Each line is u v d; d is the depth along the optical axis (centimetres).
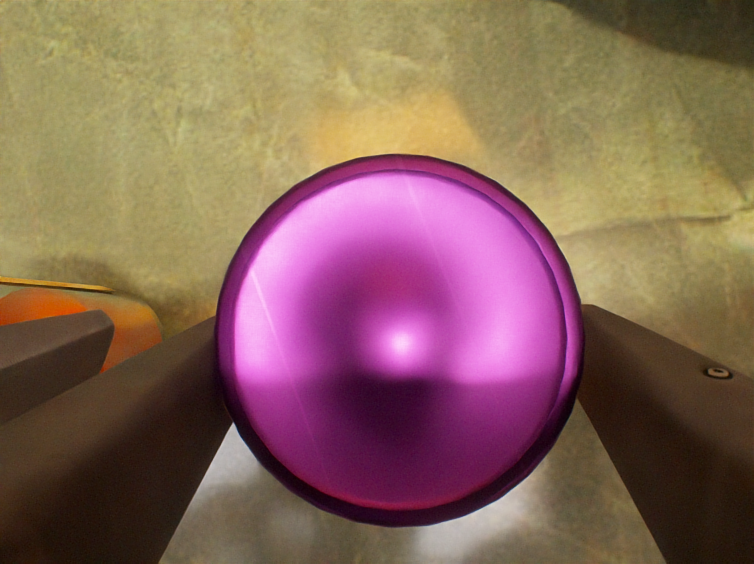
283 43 26.2
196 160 26.2
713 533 6.3
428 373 9.6
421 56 25.3
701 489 6.6
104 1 27.4
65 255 26.6
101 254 26.4
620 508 22.8
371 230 9.9
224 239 25.7
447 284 9.7
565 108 24.4
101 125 26.9
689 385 7.6
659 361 8.4
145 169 26.5
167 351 9.6
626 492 22.9
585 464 23.1
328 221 10.1
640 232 23.6
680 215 23.5
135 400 7.8
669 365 8.3
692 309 23.1
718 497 6.2
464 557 23.4
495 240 9.7
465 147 24.8
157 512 7.9
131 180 26.5
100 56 27.2
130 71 27.0
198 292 25.7
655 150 23.8
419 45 25.4
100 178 26.7
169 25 26.9
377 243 9.9
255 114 26.0
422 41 25.4
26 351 8.9
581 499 23.0
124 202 26.5
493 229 9.7
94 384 8.3
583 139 24.2
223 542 24.6
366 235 10.0
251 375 10.0
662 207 23.6
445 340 9.6
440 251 9.8
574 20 24.6
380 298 9.8
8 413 9.4
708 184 23.4
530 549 23.1
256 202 25.7
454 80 25.1
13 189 27.2
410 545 23.7
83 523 6.2
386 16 25.7
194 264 25.8
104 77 27.1
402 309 9.7
